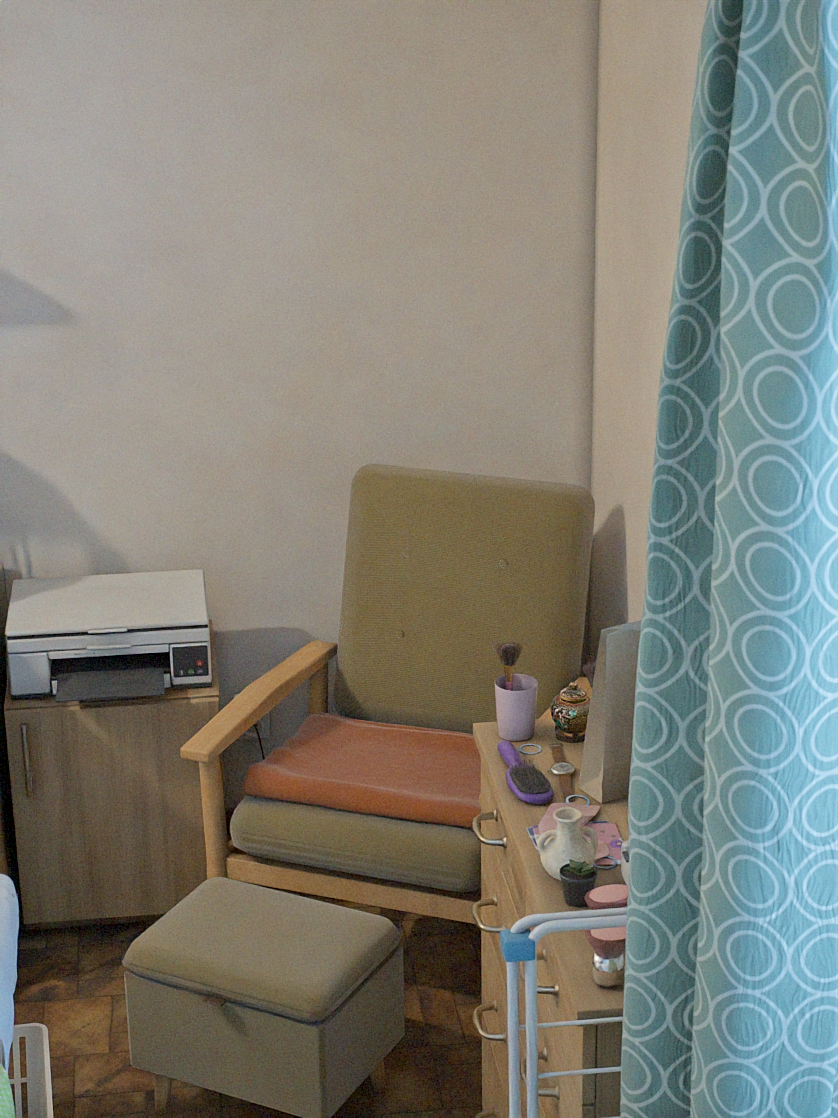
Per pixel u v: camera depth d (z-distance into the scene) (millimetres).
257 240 4556
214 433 4696
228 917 3929
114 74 4397
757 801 2210
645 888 2442
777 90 2008
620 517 4553
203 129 4459
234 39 4402
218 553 4796
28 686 4409
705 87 2143
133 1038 3910
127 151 4455
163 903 4565
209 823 4237
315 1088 3743
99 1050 4188
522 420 4774
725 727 2207
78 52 4372
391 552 4576
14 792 4430
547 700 4483
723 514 2145
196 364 4635
